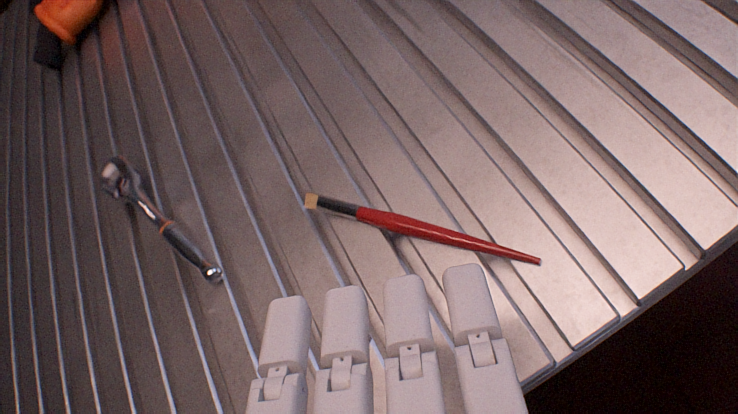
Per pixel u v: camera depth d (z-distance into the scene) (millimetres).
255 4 402
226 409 269
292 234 283
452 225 239
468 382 127
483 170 242
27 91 564
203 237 316
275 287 275
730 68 202
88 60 494
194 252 297
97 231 376
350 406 129
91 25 525
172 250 327
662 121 221
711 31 211
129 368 314
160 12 453
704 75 218
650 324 821
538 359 201
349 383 138
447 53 277
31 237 436
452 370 215
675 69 214
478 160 245
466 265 163
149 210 325
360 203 268
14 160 501
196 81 382
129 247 349
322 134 299
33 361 362
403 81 284
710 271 802
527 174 236
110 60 468
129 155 390
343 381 139
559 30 258
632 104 230
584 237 210
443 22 286
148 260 334
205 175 336
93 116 443
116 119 420
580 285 203
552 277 209
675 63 214
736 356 741
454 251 234
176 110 397
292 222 286
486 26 271
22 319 389
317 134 300
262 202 302
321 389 135
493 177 238
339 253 278
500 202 232
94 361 332
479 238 244
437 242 236
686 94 208
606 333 204
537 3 261
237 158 345
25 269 412
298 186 303
